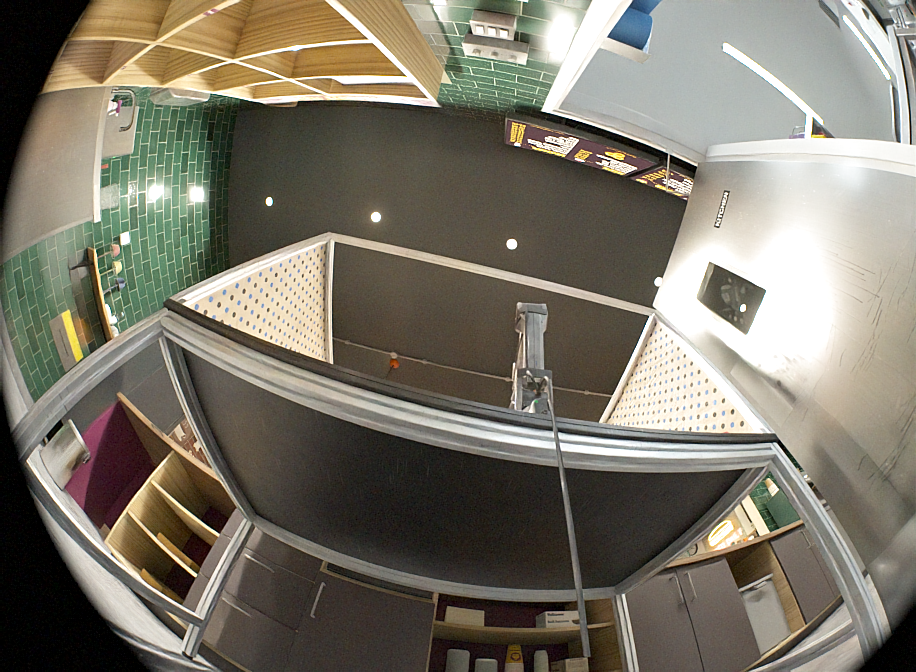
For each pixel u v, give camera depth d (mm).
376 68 864
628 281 2596
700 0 1445
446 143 2206
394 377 3017
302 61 823
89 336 760
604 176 2275
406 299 2695
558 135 1648
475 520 620
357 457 547
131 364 1129
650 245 2470
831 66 1368
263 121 2045
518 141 1960
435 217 2427
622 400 1499
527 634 797
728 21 1486
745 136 1912
